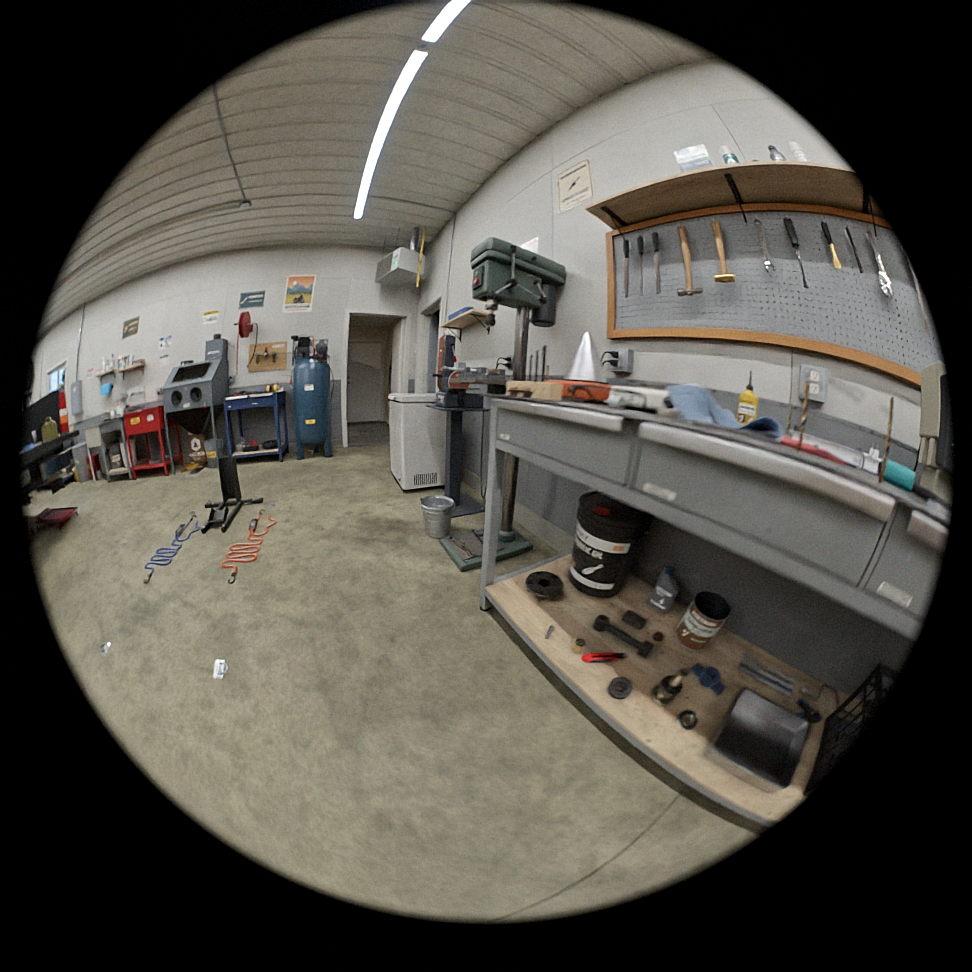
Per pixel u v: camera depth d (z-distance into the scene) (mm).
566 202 1055
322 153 920
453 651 818
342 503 1917
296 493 1976
